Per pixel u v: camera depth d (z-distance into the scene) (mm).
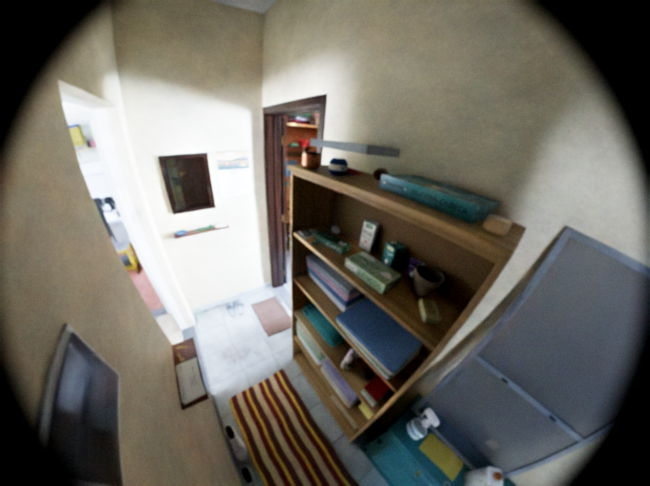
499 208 519
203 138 1454
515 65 358
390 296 708
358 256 836
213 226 1860
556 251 407
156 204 1479
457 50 452
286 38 1058
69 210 384
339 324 951
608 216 300
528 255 482
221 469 810
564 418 421
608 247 306
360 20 649
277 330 2154
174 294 1769
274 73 1290
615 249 294
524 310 516
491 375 586
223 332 2055
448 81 512
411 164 716
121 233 3120
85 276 407
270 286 2769
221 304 2390
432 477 641
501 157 474
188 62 1109
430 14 456
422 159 675
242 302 2403
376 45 646
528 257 483
